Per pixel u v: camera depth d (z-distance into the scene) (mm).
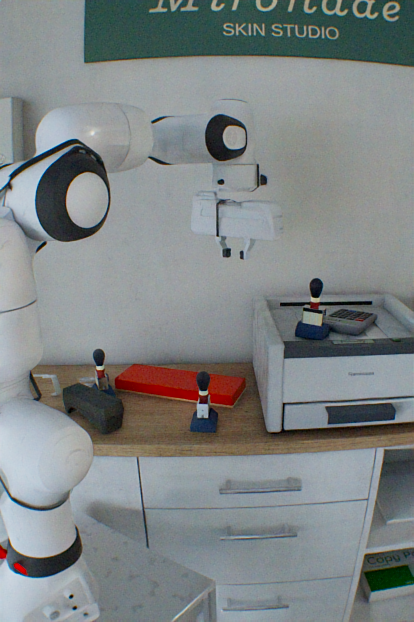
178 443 1033
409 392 1028
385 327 1163
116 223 1335
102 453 1032
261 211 994
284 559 1153
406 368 1012
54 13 1158
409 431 1038
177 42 1183
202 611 823
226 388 1207
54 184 576
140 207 1324
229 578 1170
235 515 1107
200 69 1218
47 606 690
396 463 1528
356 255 1367
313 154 1287
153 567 869
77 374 1369
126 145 707
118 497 1090
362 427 1069
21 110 1226
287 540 1133
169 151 946
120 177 1299
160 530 1119
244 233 1030
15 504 658
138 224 1337
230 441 1037
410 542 1168
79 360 1447
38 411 646
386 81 1225
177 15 1160
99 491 1085
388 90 1233
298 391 1022
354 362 1006
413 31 1167
